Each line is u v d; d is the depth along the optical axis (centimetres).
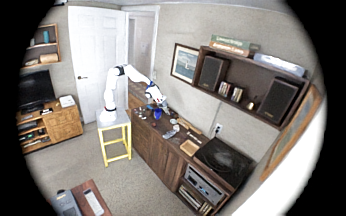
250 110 97.2
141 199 160.6
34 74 159.0
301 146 42.2
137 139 196.9
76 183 160.4
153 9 166.6
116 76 145.4
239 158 138.0
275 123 86.3
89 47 202.7
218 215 134.0
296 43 80.8
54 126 187.0
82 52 198.7
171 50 165.9
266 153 108.8
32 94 166.9
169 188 168.7
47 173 159.8
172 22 153.0
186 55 151.0
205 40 131.0
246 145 129.0
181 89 171.2
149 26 439.6
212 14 118.2
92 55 211.9
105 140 232.9
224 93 111.1
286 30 82.9
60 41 180.2
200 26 130.3
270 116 88.5
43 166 166.3
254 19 95.9
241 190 108.7
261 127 114.7
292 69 70.2
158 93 138.9
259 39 98.0
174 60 165.5
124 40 243.8
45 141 192.4
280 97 81.3
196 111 163.3
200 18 127.7
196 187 136.9
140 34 484.6
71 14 162.8
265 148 116.1
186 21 139.7
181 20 143.7
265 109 90.2
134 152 221.6
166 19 157.9
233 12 105.2
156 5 160.6
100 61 226.0
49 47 172.3
